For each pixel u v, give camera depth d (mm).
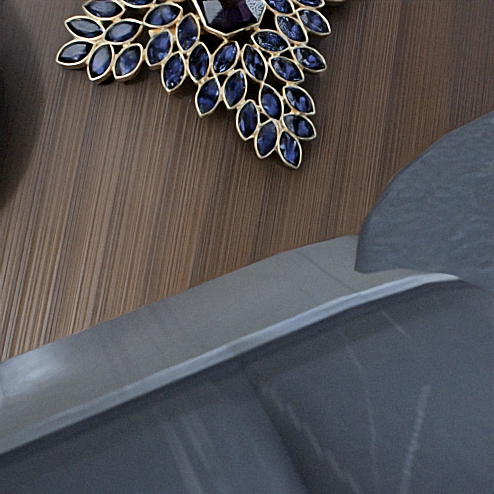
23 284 179
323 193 196
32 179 182
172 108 191
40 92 185
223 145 192
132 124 188
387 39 205
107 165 186
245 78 188
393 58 205
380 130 201
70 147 185
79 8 189
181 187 189
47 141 184
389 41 205
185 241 188
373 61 203
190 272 187
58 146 184
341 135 199
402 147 202
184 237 188
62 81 186
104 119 187
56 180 183
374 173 200
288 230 193
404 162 202
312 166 196
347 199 197
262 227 192
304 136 192
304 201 195
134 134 188
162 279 185
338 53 202
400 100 203
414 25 207
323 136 198
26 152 183
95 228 184
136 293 184
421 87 205
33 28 187
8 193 181
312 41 201
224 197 191
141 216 186
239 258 190
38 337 178
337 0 197
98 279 182
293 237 193
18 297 178
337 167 198
